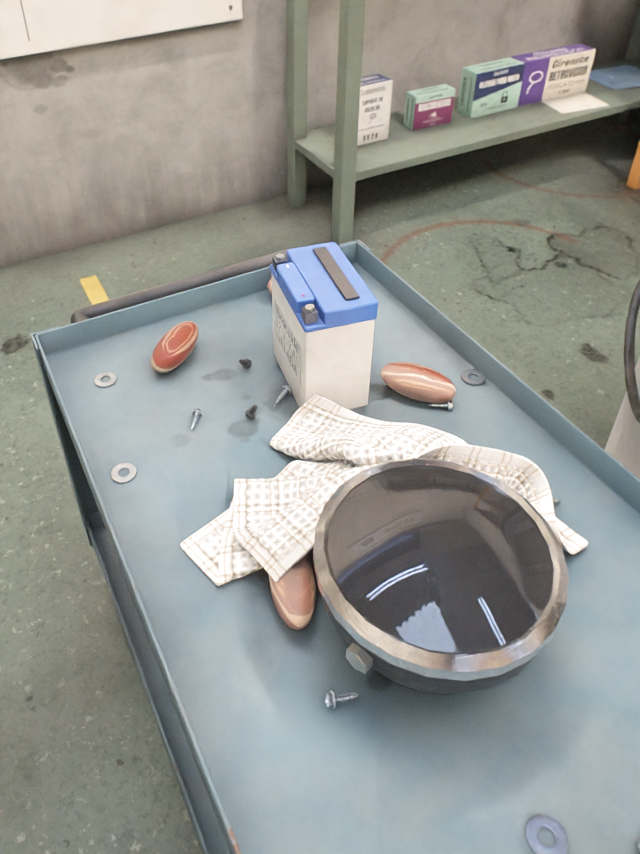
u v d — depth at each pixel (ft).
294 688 1.683
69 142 5.697
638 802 1.475
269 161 6.584
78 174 5.871
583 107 6.567
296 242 6.167
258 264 3.133
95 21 5.224
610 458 2.069
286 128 6.473
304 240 6.188
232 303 2.899
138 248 6.184
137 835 2.773
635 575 1.880
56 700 3.188
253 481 2.096
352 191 5.777
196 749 1.494
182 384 2.528
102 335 2.744
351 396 2.362
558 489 2.109
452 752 1.562
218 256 6.036
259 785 1.525
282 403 2.435
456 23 6.644
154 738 3.048
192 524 2.058
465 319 5.238
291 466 2.167
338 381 2.306
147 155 6.040
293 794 1.509
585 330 5.088
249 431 2.338
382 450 1.990
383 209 6.564
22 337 5.262
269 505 2.060
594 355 4.875
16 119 5.429
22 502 4.065
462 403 2.403
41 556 3.779
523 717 1.613
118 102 5.692
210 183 6.444
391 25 6.365
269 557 1.833
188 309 2.853
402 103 6.870
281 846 1.438
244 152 6.421
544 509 1.868
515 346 4.979
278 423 2.362
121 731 3.075
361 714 1.631
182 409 2.430
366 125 6.017
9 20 4.981
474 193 6.741
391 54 6.525
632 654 1.717
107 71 5.526
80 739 3.056
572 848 1.417
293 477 2.099
